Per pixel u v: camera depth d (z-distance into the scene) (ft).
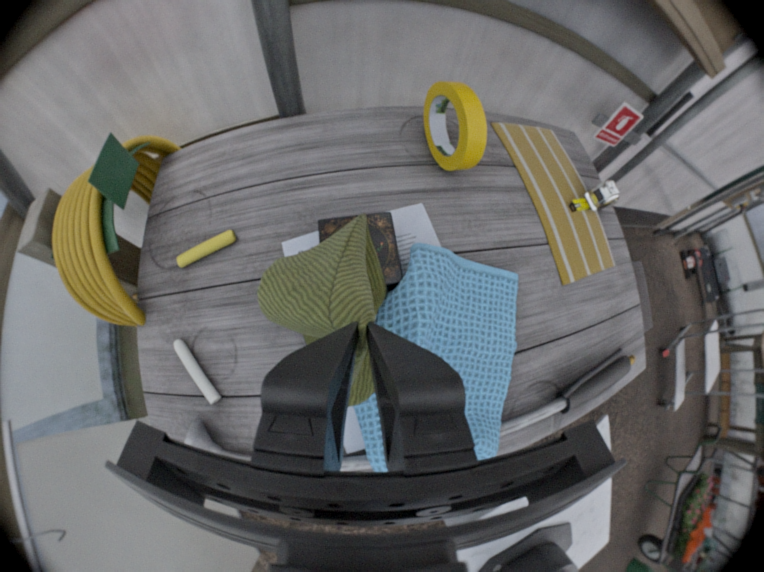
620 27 0.386
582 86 0.973
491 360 0.846
